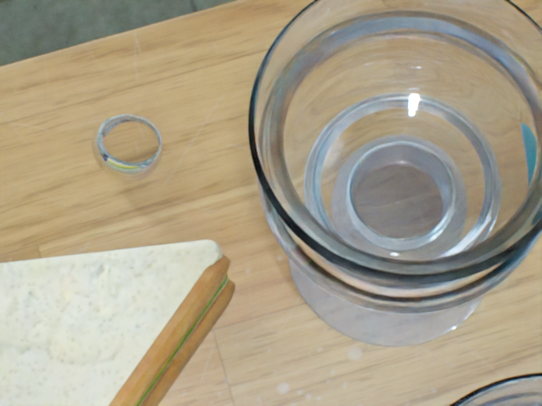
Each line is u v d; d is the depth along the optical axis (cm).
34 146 45.5
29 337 39.4
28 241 44.6
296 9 46.6
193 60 46.2
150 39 46.4
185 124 45.6
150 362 39.2
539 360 43.2
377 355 43.3
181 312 39.6
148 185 45.0
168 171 45.1
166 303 39.6
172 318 39.6
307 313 43.8
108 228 44.7
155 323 39.5
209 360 43.4
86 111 45.8
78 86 46.0
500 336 43.4
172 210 44.8
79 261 40.0
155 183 45.0
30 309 39.7
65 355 39.3
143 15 146.0
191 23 46.6
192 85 46.0
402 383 43.1
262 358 43.4
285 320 43.7
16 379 39.1
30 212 44.9
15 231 44.7
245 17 46.6
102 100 45.9
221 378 43.2
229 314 43.8
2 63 144.8
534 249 44.2
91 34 145.5
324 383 43.1
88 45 46.5
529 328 43.5
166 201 44.9
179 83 46.0
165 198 44.9
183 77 46.0
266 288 44.0
